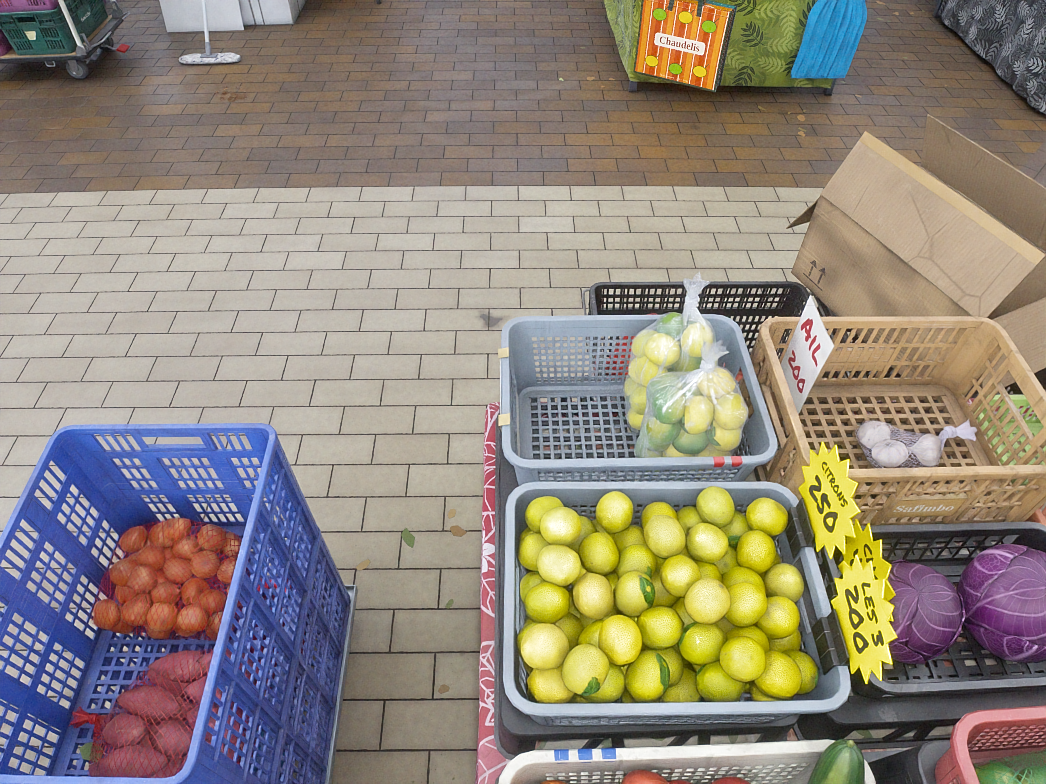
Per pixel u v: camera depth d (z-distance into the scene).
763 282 1.751
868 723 0.842
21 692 1.109
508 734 0.845
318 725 1.498
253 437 1.260
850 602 0.733
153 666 1.212
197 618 1.286
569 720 0.800
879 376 1.170
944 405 1.161
